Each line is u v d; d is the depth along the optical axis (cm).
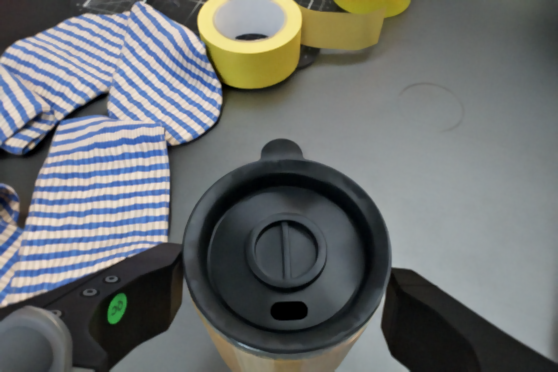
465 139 32.6
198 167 31.3
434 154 31.9
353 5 39.9
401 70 36.7
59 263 26.3
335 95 35.1
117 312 13.1
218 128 33.3
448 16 40.6
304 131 33.1
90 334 11.4
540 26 39.8
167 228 28.3
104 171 30.4
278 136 32.8
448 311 13.7
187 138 32.2
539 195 29.9
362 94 35.2
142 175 30.2
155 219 28.4
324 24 35.7
